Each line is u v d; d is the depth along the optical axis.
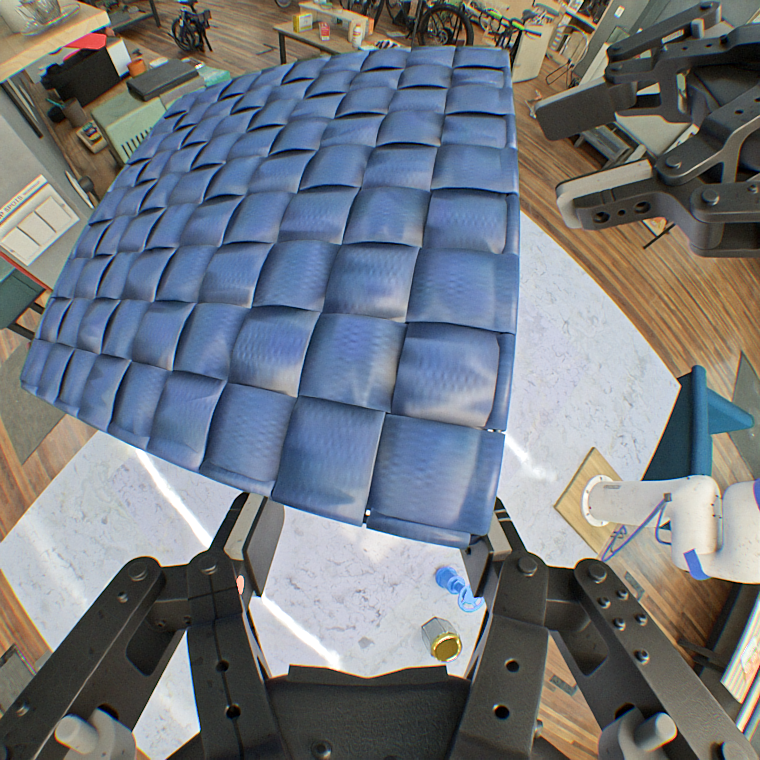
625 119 2.791
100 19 0.261
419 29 2.304
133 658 0.053
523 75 2.663
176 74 0.523
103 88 0.811
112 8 2.385
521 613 0.057
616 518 0.558
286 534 0.580
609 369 0.773
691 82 0.066
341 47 1.489
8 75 0.223
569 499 0.652
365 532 0.600
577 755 1.096
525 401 0.713
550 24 2.239
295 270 0.118
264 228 0.130
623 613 0.052
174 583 0.066
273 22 2.644
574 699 1.217
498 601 0.061
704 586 1.472
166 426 0.112
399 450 0.095
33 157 0.257
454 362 0.097
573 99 0.104
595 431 0.719
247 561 0.077
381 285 0.110
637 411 0.753
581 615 0.062
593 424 0.724
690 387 0.963
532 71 2.688
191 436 0.108
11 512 1.122
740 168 0.068
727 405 1.011
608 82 0.094
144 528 0.540
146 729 0.404
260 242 0.131
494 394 0.094
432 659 0.541
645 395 0.771
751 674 0.905
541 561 0.071
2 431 1.223
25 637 0.942
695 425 0.872
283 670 0.500
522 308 0.779
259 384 0.111
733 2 1.549
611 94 0.096
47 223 0.334
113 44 0.713
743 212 0.054
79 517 0.521
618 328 0.816
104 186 0.704
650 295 2.036
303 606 0.545
